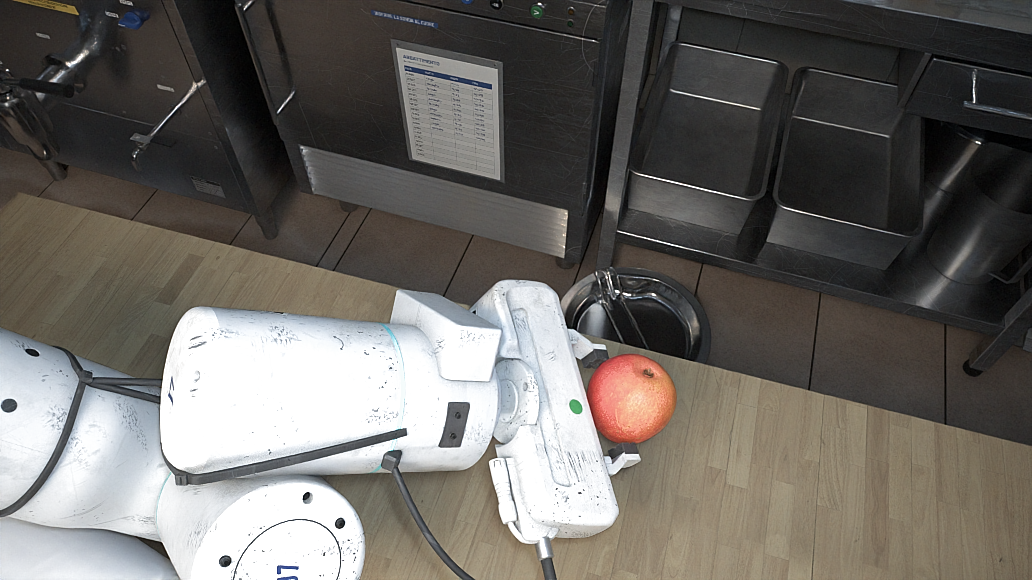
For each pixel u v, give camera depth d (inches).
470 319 19.37
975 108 48.96
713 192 67.41
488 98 58.98
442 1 53.50
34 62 67.95
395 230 82.70
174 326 32.79
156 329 32.70
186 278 34.34
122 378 18.49
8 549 20.26
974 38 46.72
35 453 17.18
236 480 17.47
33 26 64.04
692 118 81.84
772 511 27.96
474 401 19.14
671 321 70.24
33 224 36.26
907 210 68.47
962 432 29.86
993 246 63.82
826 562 26.86
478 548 27.14
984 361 69.80
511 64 55.85
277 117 66.32
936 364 72.71
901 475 28.80
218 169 71.70
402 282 78.48
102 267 34.71
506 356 21.99
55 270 34.60
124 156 75.25
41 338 32.41
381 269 79.49
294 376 16.54
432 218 74.45
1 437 16.78
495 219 71.93
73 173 87.82
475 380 18.95
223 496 17.02
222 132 67.01
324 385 16.88
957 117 52.08
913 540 27.33
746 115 82.14
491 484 28.56
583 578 26.52
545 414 21.79
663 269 79.54
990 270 66.54
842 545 27.22
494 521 27.72
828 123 81.17
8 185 86.67
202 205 84.86
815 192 75.34
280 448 16.56
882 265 68.91
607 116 64.05
